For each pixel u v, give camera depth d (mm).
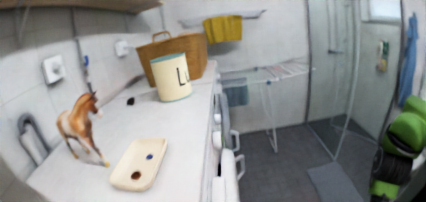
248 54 1792
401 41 778
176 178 226
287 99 2027
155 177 229
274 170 1531
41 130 275
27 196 155
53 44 345
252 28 1664
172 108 479
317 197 1087
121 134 370
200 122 378
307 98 2011
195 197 190
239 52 1783
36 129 255
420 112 171
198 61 718
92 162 265
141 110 504
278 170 1518
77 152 301
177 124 384
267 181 1419
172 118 418
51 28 319
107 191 196
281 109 2088
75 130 217
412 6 484
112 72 761
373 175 277
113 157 282
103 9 637
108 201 177
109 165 256
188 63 701
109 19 706
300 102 2045
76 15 445
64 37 398
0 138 114
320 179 1246
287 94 1997
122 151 301
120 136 361
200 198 198
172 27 1653
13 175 130
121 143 331
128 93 748
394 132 227
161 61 470
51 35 326
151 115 455
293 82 1927
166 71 484
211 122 436
